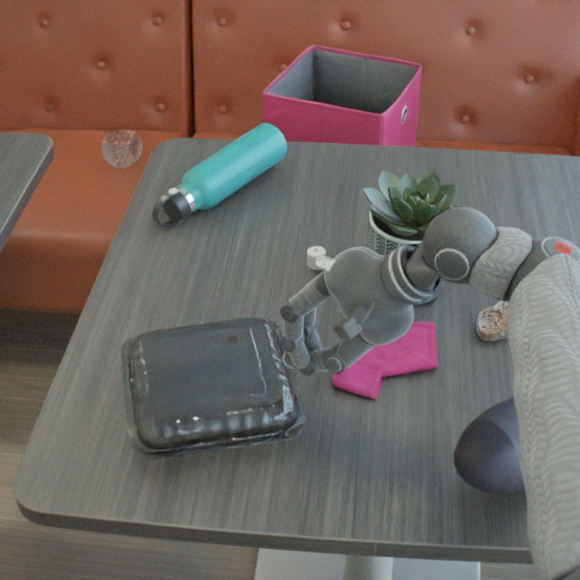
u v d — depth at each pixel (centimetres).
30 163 174.7
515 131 237.4
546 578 61.9
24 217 214.6
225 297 142.0
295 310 106.1
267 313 138.8
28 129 248.9
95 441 119.1
